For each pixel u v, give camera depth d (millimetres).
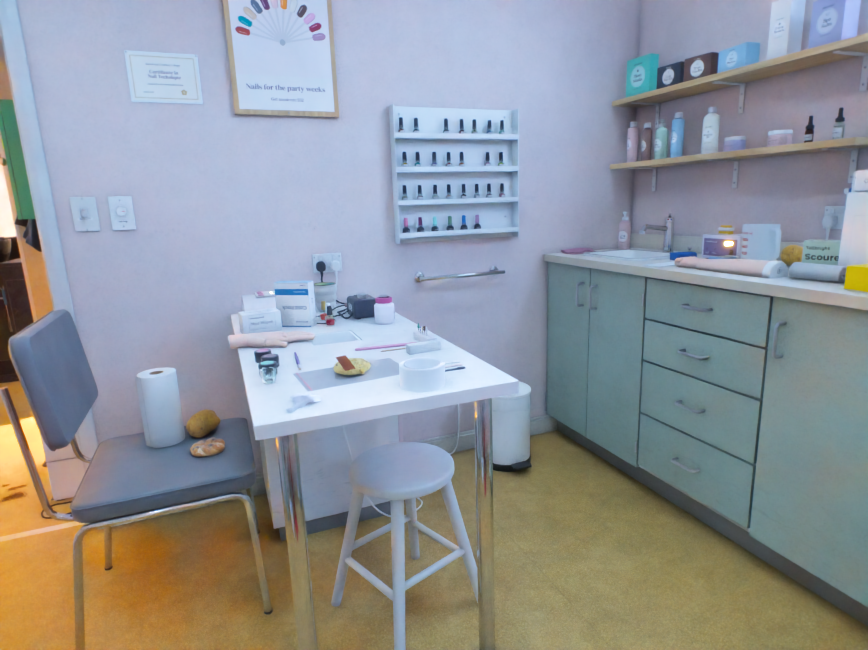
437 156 2291
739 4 2083
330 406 1103
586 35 2454
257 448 2239
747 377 1662
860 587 1423
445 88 2254
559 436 2726
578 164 2566
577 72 2472
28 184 1937
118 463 1561
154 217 1940
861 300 1323
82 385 1566
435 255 2377
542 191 2520
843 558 1455
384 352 1490
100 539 1991
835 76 1800
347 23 2062
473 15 2241
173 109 1899
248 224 2063
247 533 1998
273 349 1559
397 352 1486
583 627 1511
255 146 2021
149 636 1529
